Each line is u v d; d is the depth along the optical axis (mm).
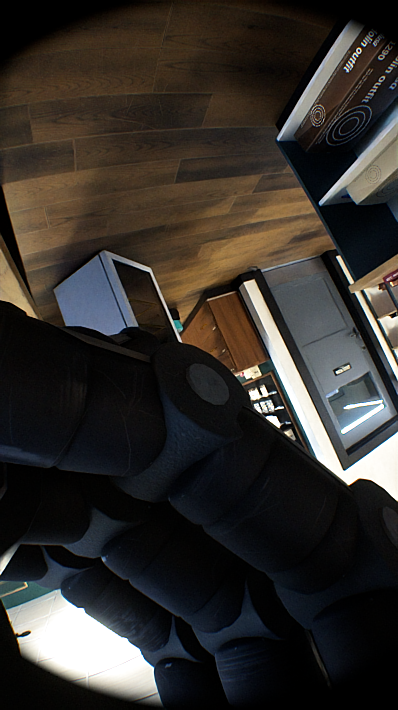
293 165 1290
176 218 1768
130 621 55
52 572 55
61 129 958
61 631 3155
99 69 816
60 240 1513
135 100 973
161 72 909
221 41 870
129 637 56
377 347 3424
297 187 1969
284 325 3109
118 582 57
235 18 798
